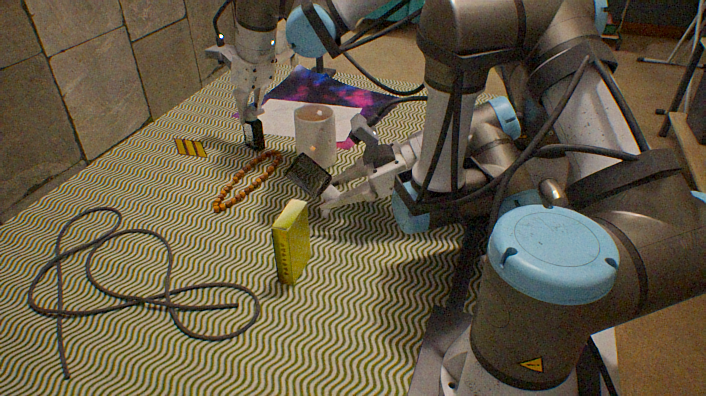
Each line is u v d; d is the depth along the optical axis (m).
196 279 0.630
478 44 0.424
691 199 0.391
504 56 0.438
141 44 0.905
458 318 0.548
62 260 0.657
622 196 0.393
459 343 0.450
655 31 3.619
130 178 0.815
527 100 0.646
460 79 0.424
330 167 0.845
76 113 0.800
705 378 1.334
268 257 0.663
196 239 0.692
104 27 0.818
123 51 0.867
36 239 0.691
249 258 0.662
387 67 3.131
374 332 0.564
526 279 0.327
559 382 0.390
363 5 0.592
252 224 0.720
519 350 0.365
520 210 0.375
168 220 0.726
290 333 0.562
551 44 0.439
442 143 0.467
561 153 0.670
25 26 0.690
